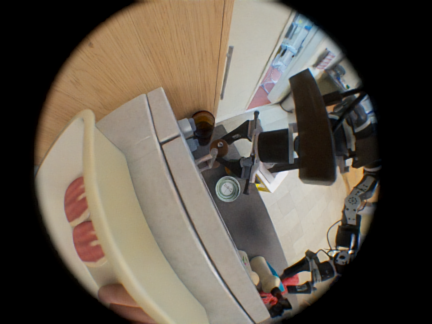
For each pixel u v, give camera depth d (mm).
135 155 99
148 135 104
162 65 114
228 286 70
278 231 1087
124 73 94
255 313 54
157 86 144
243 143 1367
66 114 74
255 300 61
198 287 67
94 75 69
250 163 144
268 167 767
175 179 96
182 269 73
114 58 69
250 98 1165
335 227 1029
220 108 1158
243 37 410
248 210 326
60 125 76
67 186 78
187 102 216
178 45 95
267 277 180
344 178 1219
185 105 222
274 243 294
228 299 62
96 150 50
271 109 1543
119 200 58
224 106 1150
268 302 212
